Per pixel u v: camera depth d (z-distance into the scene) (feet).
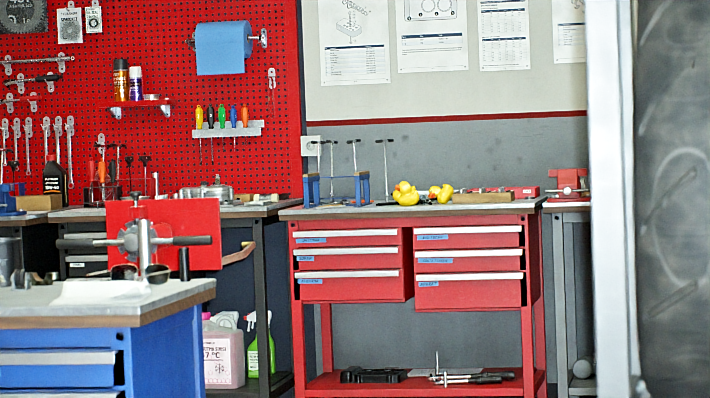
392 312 23.775
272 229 24.055
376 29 23.602
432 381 22.455
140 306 10.184
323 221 22.018
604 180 6.718
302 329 22.144
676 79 6.495
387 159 23.677
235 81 23.931
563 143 23.185
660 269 6.501
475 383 22.142
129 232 15.020
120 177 24.339
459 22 23.369
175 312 10.866
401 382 22.476
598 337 6.755
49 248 23.427
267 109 23.979
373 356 23.861
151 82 24.175
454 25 23.385
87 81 24.363
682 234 6.405
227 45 23.392
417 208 21.649
